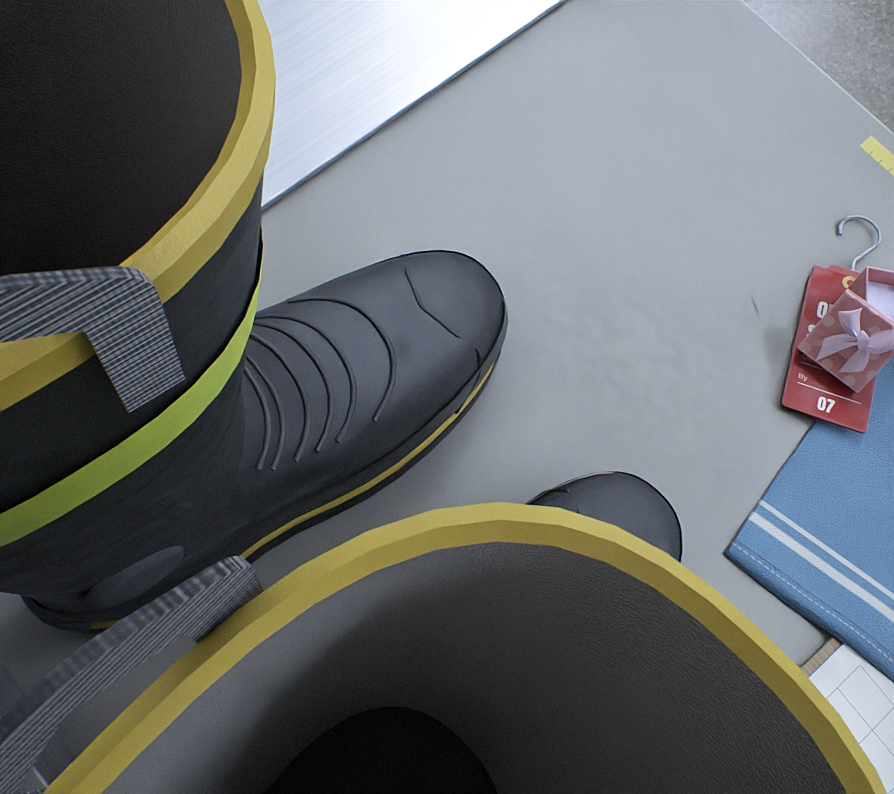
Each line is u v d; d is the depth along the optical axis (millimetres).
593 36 713
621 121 688
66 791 133
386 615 195
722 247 659
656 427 602
